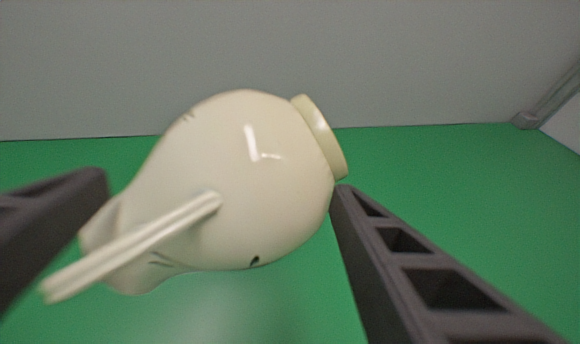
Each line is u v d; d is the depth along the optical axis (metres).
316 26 0.382
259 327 0.257
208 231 0.065
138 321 0.245
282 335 0.255
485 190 0.476
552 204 0.476
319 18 0.375
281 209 0.065
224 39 0.362
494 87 0.592
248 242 0.067
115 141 0.421
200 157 0.063
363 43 0.423
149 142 0.431
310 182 0.069
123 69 0.355
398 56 0.460
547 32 0.511
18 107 0.356
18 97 0.346
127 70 0.358
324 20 0.379
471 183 0.485
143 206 0.072
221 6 0.331
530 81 0.611
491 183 0.495
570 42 0.550
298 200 0.067
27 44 0.307
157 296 0.263
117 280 0.078
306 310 0.276
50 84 0.345
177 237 0.068
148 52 0.348
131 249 0.050
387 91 0.514
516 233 0.407
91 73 0.348
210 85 0.407
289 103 0.081
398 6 0.392
